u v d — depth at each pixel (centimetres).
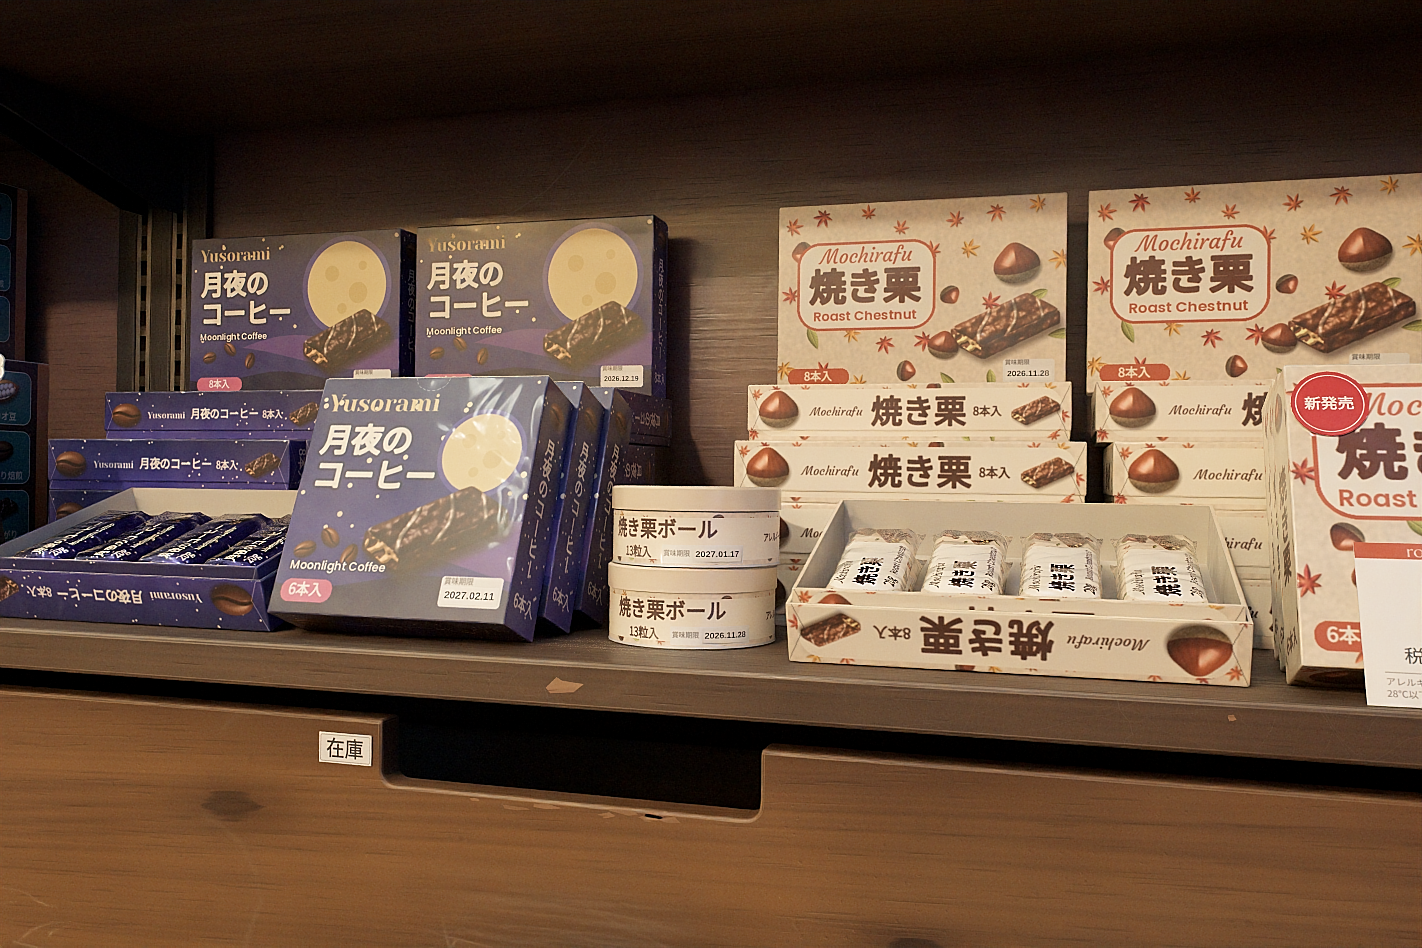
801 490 77.7
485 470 69.0
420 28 89.0
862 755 60.9
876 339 93.9
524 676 62.8
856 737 100.1
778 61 95.0
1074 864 57.4
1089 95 95.4
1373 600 53.8
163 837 72.4
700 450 104.3
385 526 69.4
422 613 66.5
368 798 68.4
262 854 70.4
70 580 74.8
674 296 105.1
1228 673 56.3
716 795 99.4
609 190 107.0
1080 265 95.4
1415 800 53.5
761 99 103.1
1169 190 87.8
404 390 72.7
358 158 114.3
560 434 72.0
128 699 73.5
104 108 109.3
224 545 77.6
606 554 77.2
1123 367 88.6
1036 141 96.5
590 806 64.6
